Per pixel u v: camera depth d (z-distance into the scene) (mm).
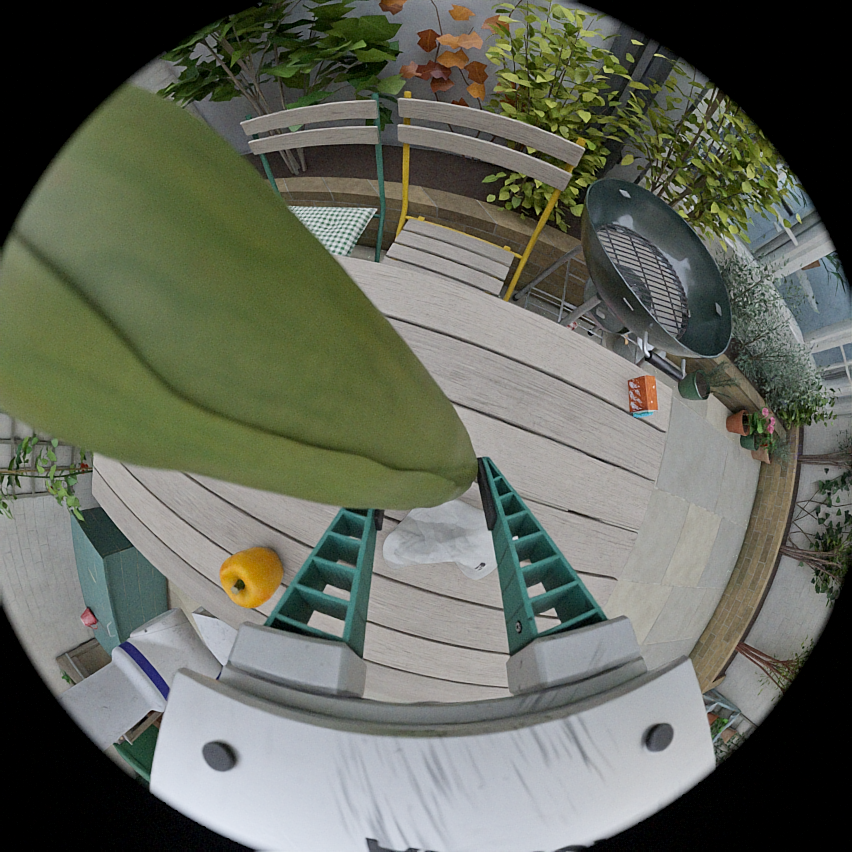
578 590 55
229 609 345
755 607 606
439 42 261
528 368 356
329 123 727
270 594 278
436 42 271
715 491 1032
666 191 394
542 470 348
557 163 515
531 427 352
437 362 359
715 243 541
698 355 323
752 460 1028
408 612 341
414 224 667
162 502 362
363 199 817
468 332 361
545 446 350
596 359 355
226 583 262
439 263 657
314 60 268
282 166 862
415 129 383
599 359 355
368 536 74
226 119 581
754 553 829
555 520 343
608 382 352
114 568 645
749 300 466
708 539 1014
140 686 145
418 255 660
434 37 236
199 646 324
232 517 354
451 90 494
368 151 849
